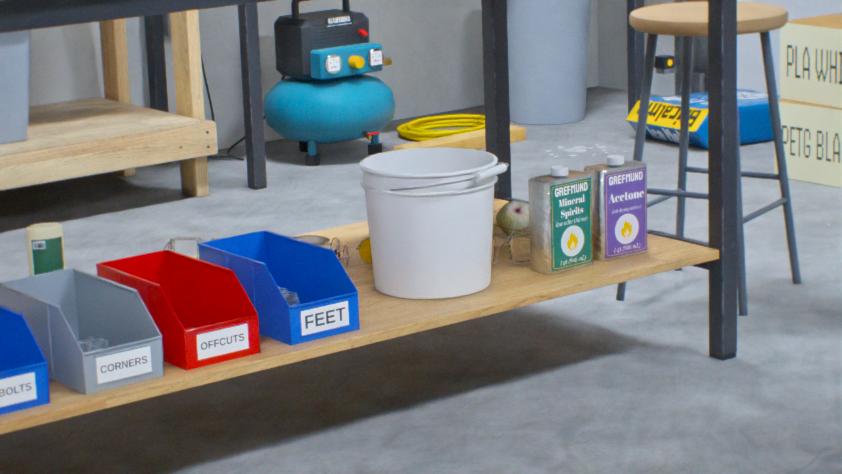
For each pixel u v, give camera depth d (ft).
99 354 10.489
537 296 12.096
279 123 19.666
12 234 17.338
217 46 20.523
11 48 17.239
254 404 12.588
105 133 17.736
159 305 10.935
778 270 15.285
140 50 20.001
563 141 20.505
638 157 14.396
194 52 18.240
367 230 13.824
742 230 14.059
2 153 17.132
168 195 18.653
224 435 12.037
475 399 12.530
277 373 13.198
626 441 11.686
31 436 12.146
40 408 10.284
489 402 12.464
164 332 10.942
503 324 14.125
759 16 13.923
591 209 12.625
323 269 11.655
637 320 14.106
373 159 12.403
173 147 18.122
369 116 19.583
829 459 11.283
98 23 19.677
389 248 12.045
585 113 22.000
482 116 21.376
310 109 19.451
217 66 20.561
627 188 12.764
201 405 12.606
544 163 19.469
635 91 21.429
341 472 11.350
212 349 10.899
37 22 9.861
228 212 17.875
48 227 11.342
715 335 13.131
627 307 14.437
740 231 14.052
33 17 9.844
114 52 19.274
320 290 11.716
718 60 12.699
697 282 15.031
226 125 20.738
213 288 11.357
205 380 10.773
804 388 12.517
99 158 17.693
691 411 12.165
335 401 12.589
